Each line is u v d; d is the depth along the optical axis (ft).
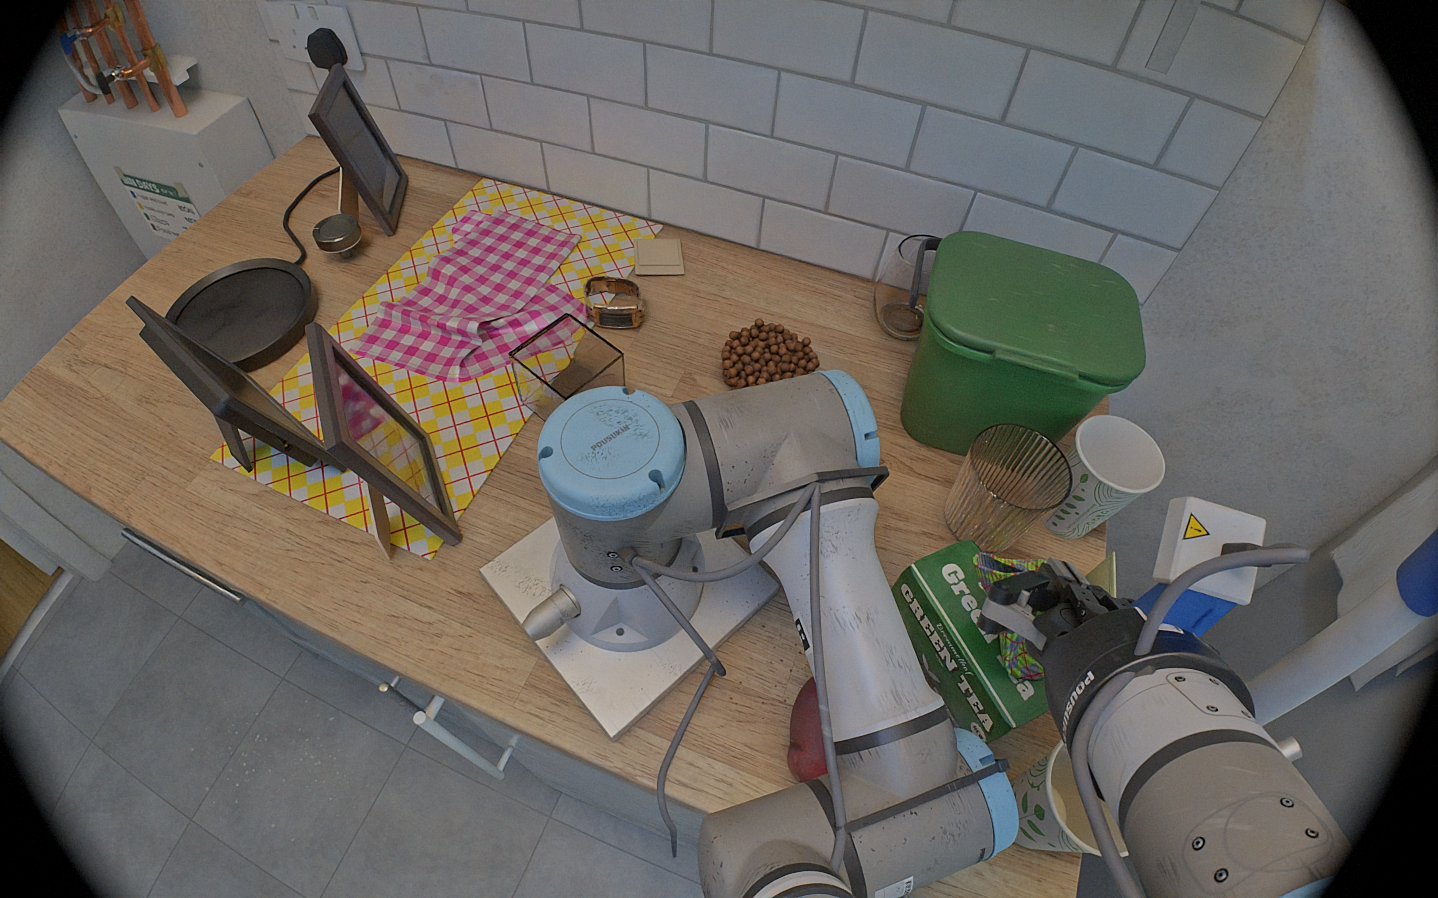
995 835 1.123
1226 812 0.547
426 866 3.851
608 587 1.547
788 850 1.062
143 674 4.393
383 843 3.908
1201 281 2.166
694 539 1.766
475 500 2.026
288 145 3.375
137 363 2.300
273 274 2.527
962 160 2.175
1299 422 2.400
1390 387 2.111
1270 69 1.592
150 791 3.927
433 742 4.298
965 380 1.897
